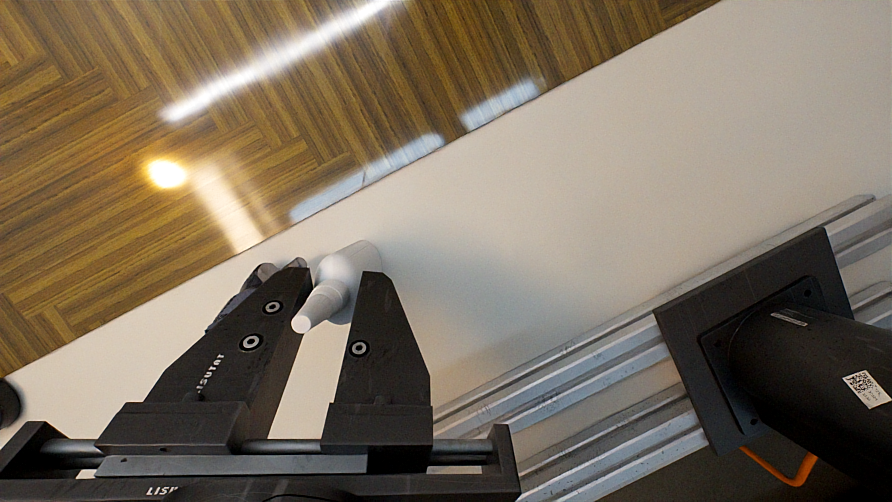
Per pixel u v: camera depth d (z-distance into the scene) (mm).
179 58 218
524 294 255
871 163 255
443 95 230
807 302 224
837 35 240
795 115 247
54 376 245
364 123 230
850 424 163
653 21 230
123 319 242
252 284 221
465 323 256
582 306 259
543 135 239
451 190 241
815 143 250
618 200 249
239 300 222
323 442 97
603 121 240
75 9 211
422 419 106
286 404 258
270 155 230
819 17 238
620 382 270
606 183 246
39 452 96
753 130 247
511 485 99
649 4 229
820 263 225
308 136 229
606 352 233
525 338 260
